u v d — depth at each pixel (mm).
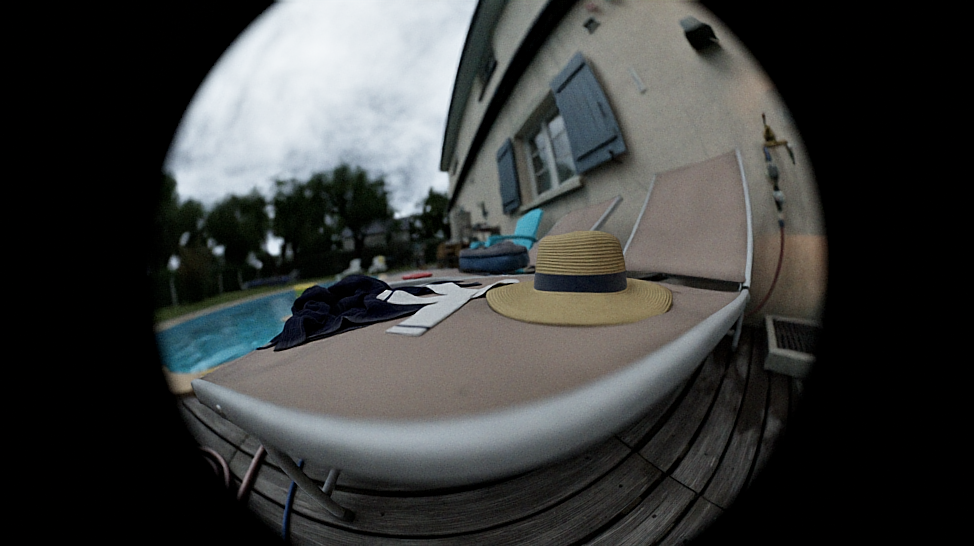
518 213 2702
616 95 812
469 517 129
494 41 2116
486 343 164
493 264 898
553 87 1292
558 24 812
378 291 366
